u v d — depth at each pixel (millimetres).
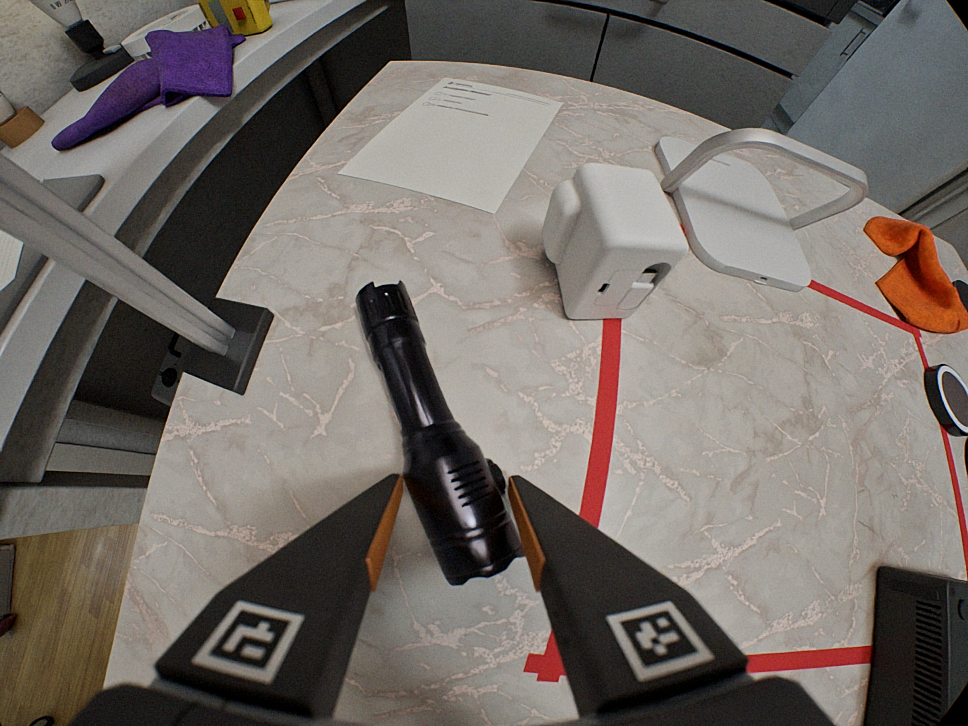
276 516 161
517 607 146
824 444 168
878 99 684
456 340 197
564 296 194
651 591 64
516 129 270
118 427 444
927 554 130
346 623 60
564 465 173
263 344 197
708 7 258
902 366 189
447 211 232
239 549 152
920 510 142
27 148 192
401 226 227
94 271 85
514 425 181
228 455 172
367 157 257
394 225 228
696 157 186
